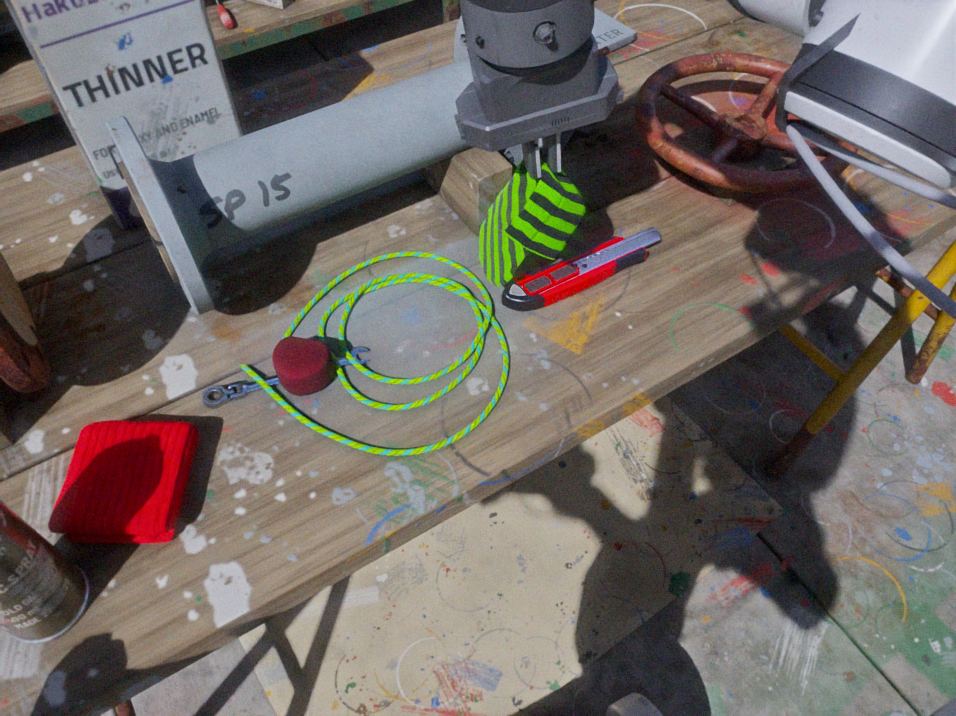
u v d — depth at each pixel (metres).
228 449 0.658
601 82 0.538
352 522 0.615
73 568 0.564
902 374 1.639
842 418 1.570
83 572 0.585
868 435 1.544
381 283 0.770
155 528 0.581
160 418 0.679
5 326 0.588
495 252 0.725
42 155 2.139
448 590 1.350
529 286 0.748
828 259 0.798
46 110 1.970
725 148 0.810
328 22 2.241
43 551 0.518
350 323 0.744
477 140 0.549
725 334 0.735
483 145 0.550
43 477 0.642
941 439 1.536
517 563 1.379
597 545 1.400
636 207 0.849
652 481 1.481
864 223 0.247
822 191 0.866
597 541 1.405
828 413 1.349
